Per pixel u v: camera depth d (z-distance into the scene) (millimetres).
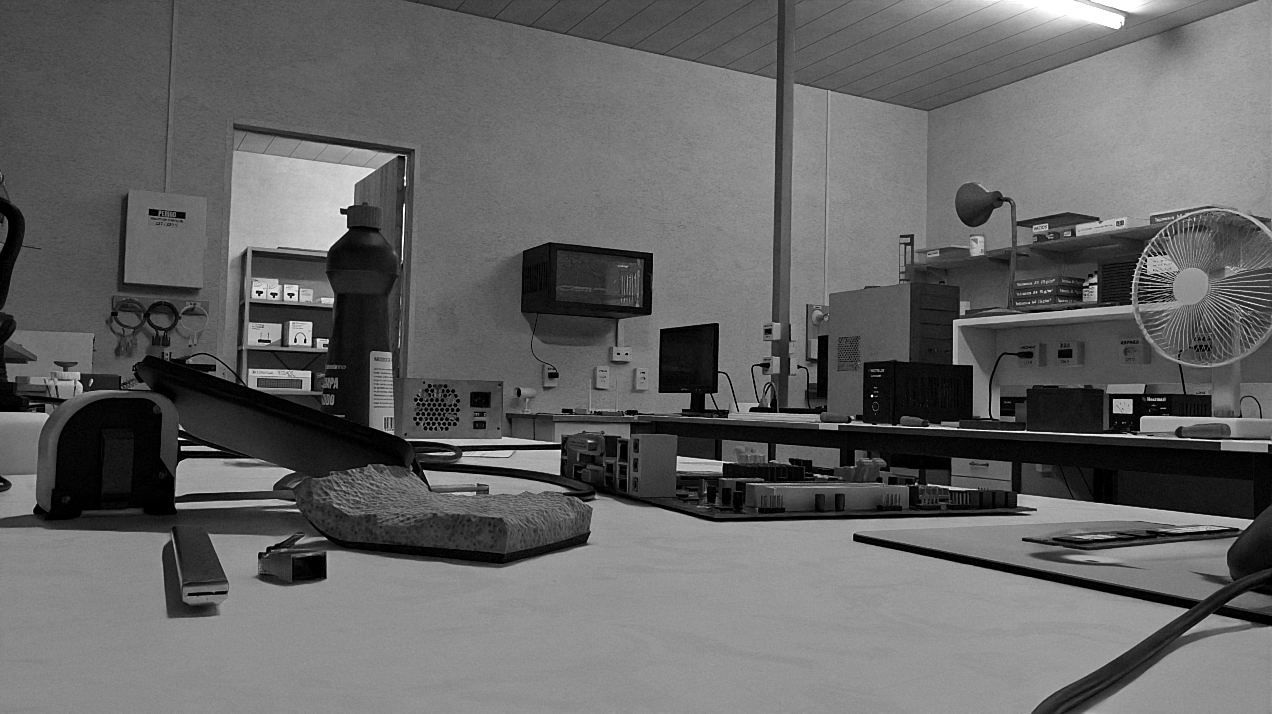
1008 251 5783
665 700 190
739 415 3095
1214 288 1902
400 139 4963
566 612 268
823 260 6172
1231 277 1921
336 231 8496
